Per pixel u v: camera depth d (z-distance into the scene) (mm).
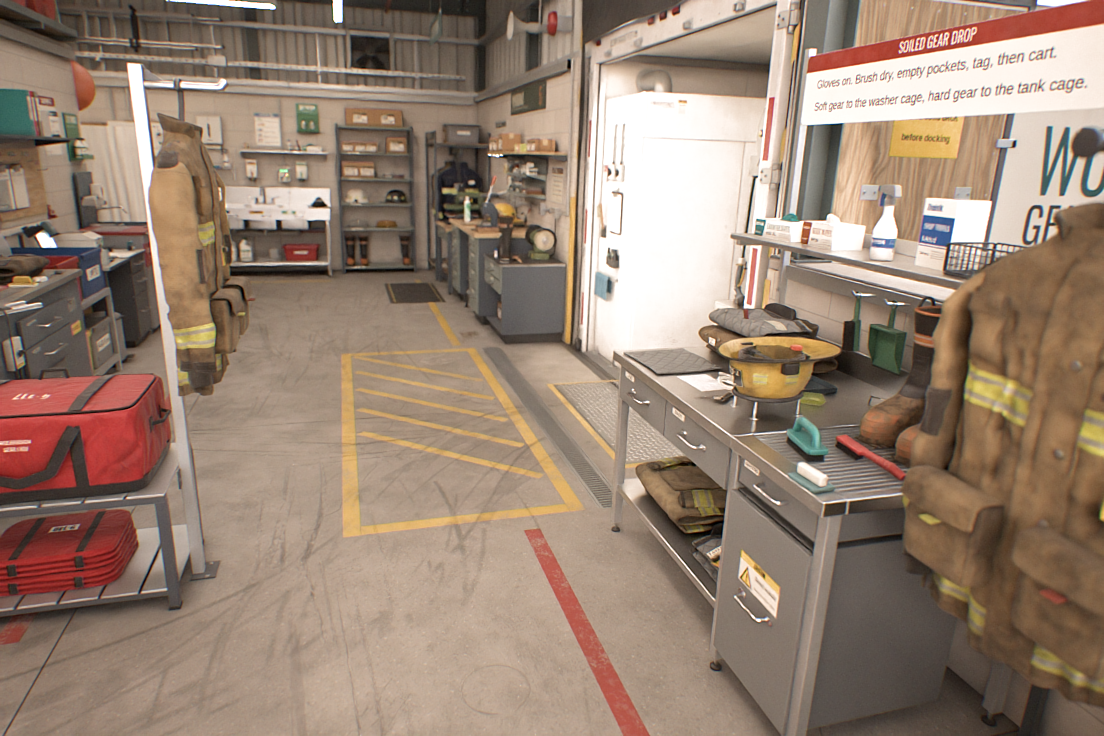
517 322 6231
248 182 9308
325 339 6241
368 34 9230
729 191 5185
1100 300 1166
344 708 2111
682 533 2696
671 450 4061
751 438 2053
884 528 1822
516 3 8038
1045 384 1257
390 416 4463
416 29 9486
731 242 5306
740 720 2113
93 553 2481
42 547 2494
